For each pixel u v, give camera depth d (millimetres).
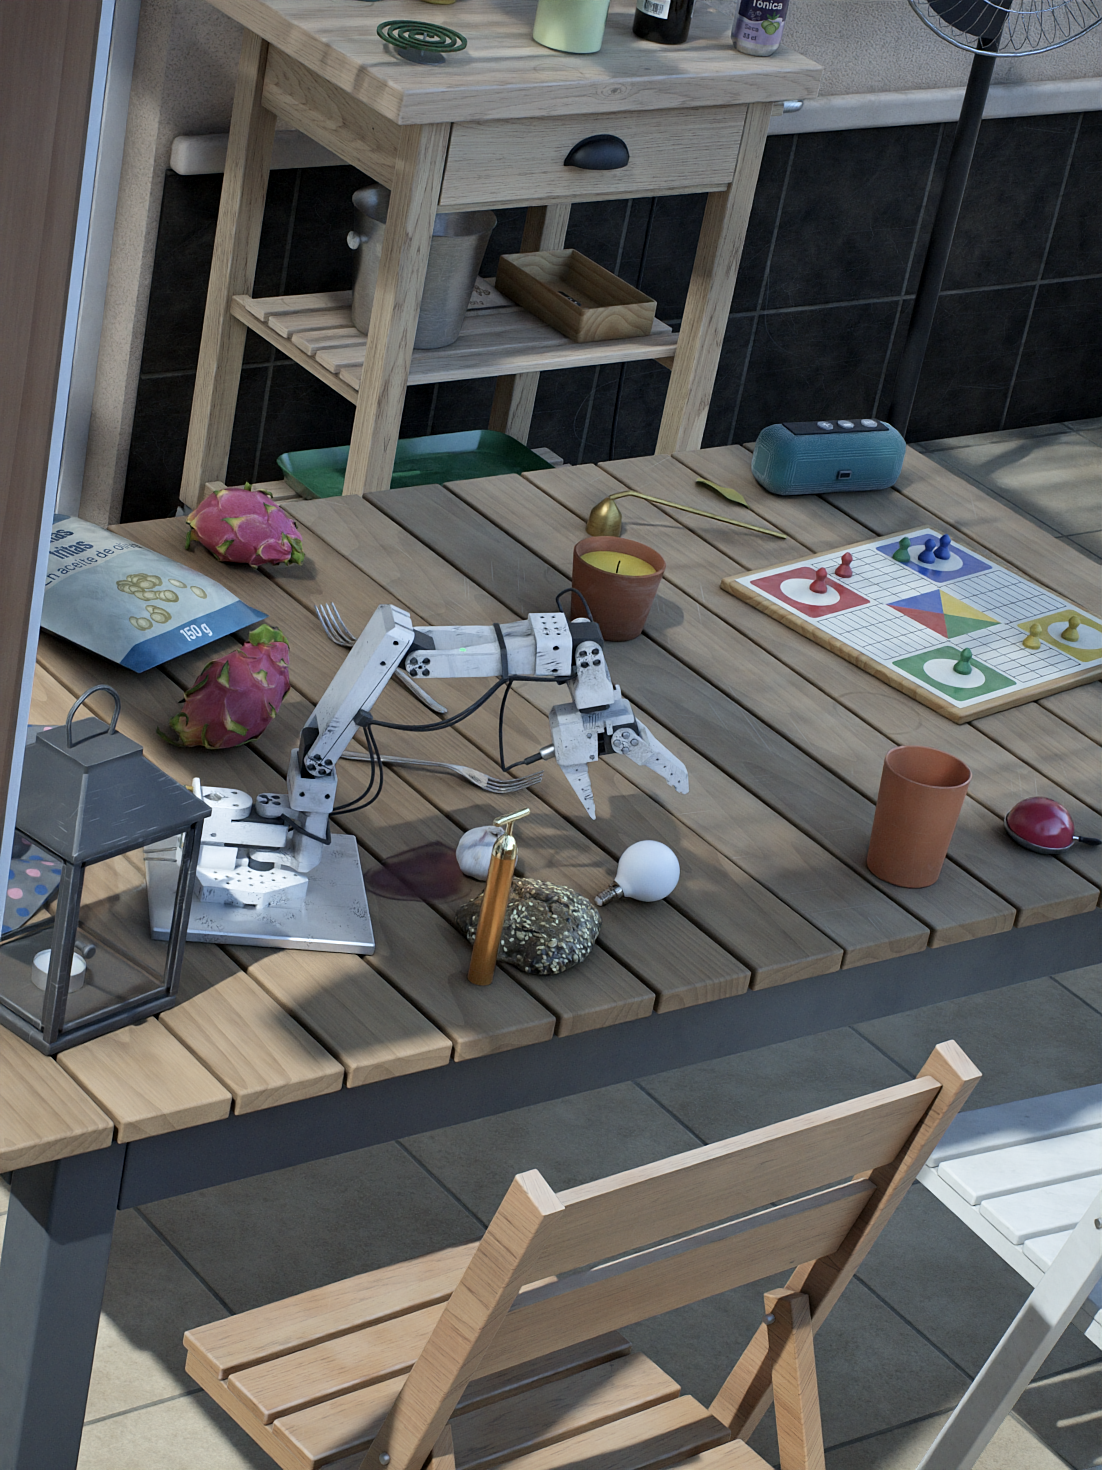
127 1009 2829
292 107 4835
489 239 5422
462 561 3680
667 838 3241
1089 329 6291
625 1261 2679
